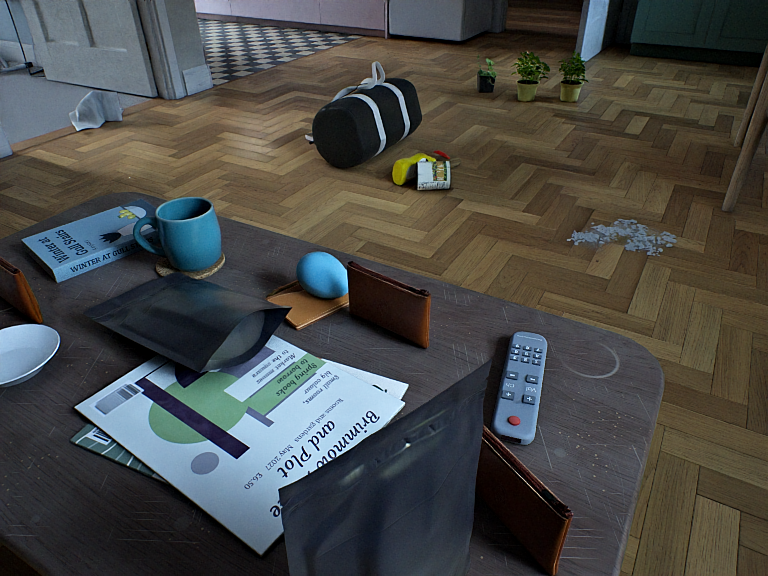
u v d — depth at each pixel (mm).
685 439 1098
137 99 3071
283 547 477
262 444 558
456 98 3015
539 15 5154
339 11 4435
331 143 2163
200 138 2546
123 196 1057
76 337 712
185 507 509
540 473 535
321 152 2220
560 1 5849
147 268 846
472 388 341
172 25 2929
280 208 1951
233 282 812
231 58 3863
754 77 3294
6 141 2372
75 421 596
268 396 612
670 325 1391
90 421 589
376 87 2264
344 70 3548
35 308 722
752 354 1300
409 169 2059
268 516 492
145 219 796
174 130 2640
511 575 454
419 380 641
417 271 1608
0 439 577
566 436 572
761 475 1027
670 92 3060
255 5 4798
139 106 2958
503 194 2023
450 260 1655
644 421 587
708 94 3020
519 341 672
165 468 535
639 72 3420
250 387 624
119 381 634
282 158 2334
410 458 326
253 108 2910
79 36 3092
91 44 3088
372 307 696
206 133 2601
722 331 1370
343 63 3703
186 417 588
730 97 2970
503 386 611
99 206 1023
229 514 494
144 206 968
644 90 3098
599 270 1601
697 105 2863
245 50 4069
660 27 3593
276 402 604
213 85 3291
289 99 3036
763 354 1299
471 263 1640
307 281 736
